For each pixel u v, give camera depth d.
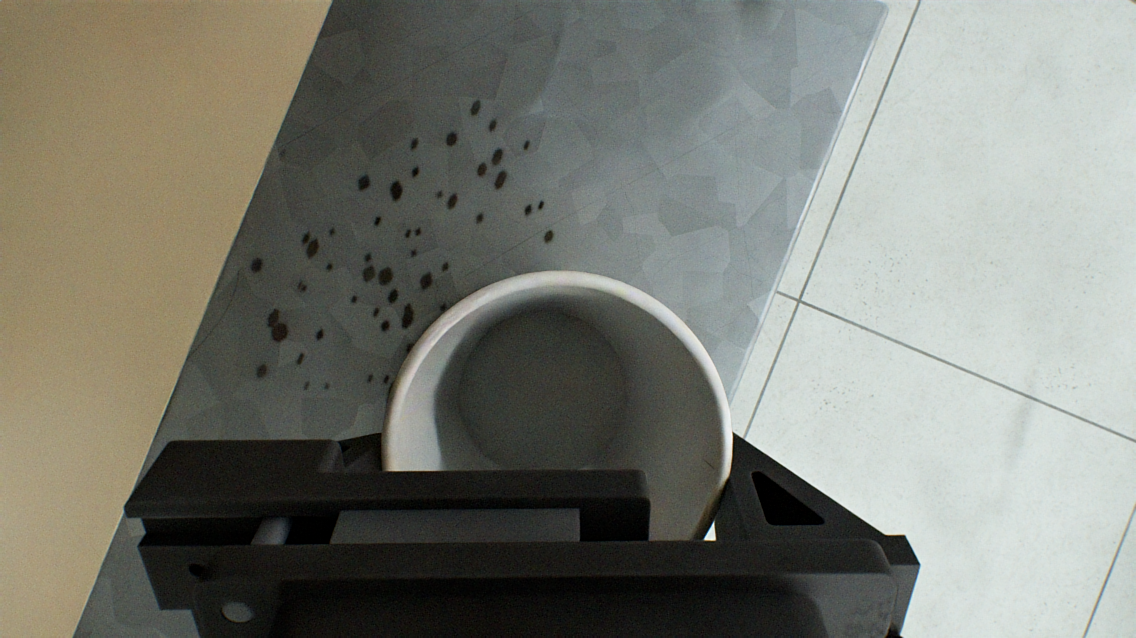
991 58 1.154
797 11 0.272
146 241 0.254
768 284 0.274
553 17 0.265
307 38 0.257
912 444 1.158
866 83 1.139
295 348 0.261
